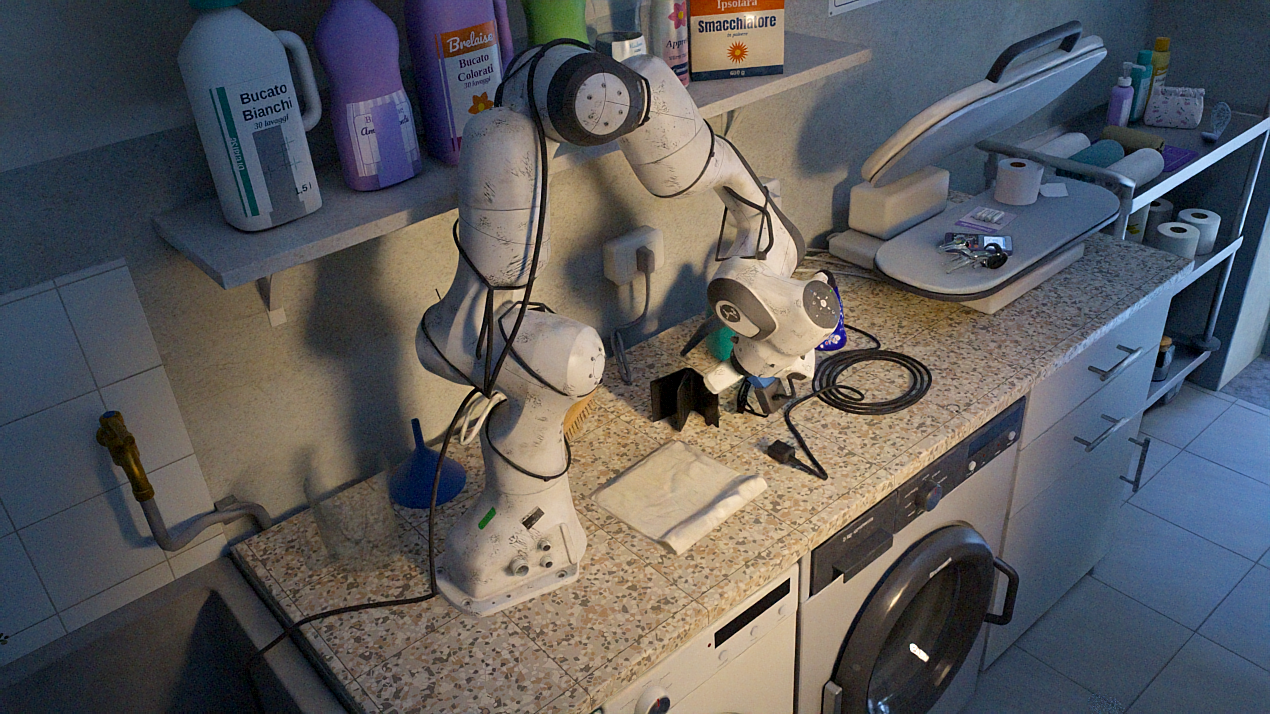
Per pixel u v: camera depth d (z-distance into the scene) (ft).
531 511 4.413
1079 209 6.717
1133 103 8.990
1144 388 7.314
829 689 5.539
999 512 6.363
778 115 6.600
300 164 4.006
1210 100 9.237
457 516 4.994
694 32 5.236
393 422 5.451
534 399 4.047
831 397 5.638
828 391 5.711
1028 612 7.442
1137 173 7.650
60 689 4.575
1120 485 7.775
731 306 4.540
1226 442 9.742
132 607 4.760
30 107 3.805
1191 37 9.366
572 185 5.669
